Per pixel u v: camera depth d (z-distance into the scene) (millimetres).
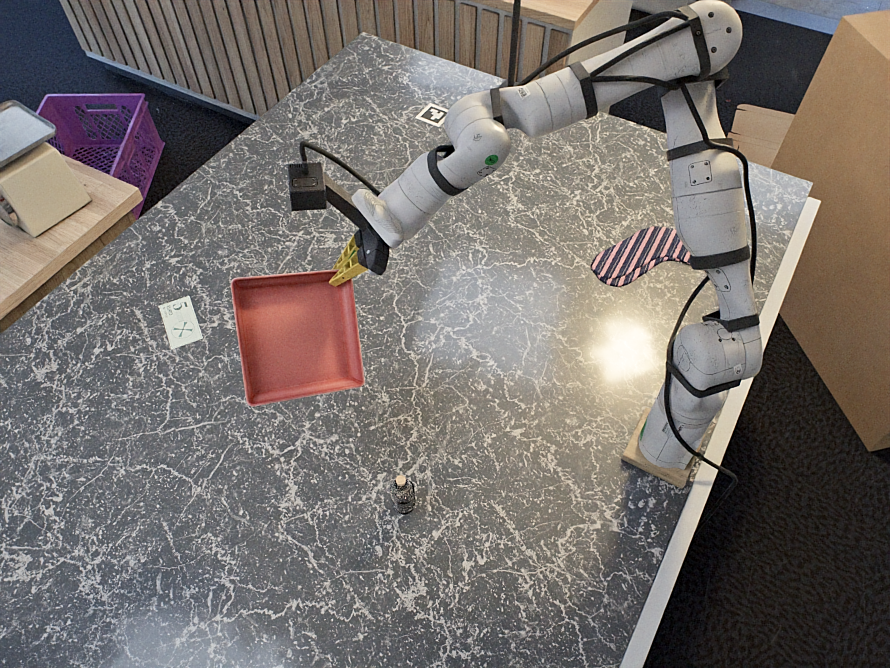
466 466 1210
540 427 1256
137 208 2755
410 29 2223
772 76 3330
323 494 1179
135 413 1271
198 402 1285
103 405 1281
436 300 1430
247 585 1089
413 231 963
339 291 1049
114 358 1343
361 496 1177
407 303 1425
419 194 923
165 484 1189
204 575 1098
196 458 1218
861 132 1943
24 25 3582
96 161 2950
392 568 1105
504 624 1055
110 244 1522
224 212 1582
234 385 1307
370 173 1661
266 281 982
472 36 2127
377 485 1189
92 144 3006
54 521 1150
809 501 2057
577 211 1586
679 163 936
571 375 1322
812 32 3558
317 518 1154
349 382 1047
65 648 1034
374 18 2266
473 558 1115
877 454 2148
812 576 1927
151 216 1573
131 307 1418
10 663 1022
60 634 1046
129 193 1601
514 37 1723
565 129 1762
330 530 1142
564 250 1514
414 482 1192
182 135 3057
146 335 1376
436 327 1389
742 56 3429
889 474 2108
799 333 2381
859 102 1930
